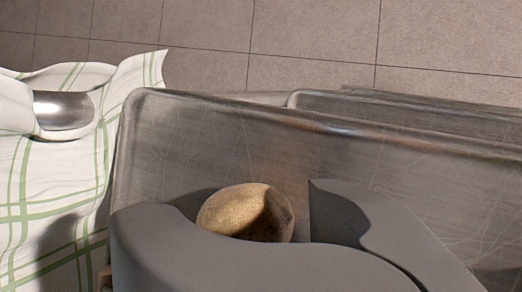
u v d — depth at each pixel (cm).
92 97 27.9
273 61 114.7
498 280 17.7
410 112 48.1
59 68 32.0
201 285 10.8
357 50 102.6
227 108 25.6
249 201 20.3
